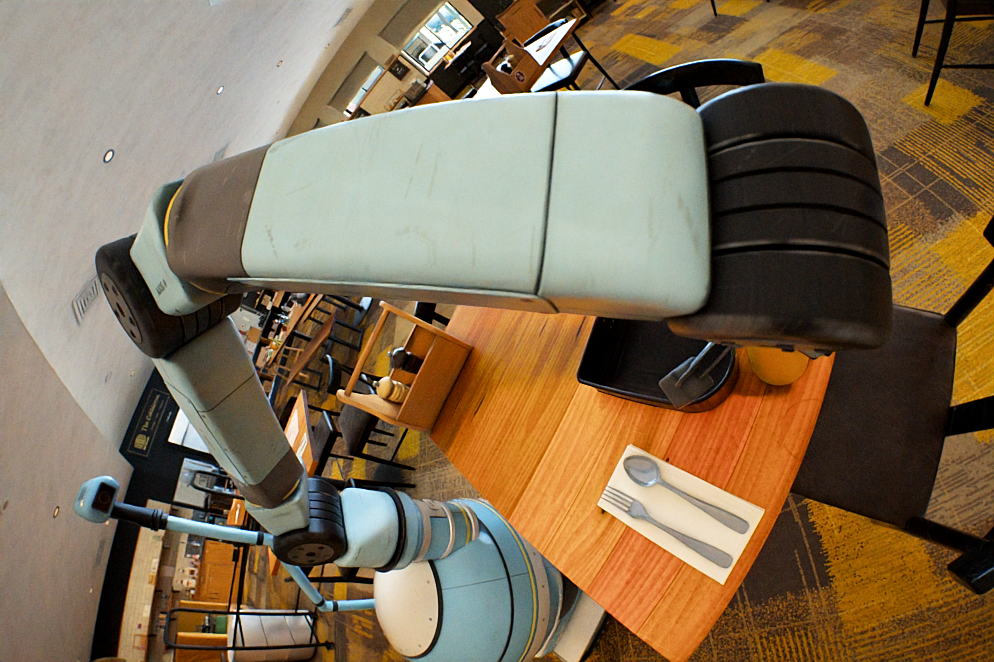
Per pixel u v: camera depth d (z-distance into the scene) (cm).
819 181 6.0
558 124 8.2
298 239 10.2
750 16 151.0
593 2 326.6
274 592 287.5
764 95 6.8
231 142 375.9
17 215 75.1
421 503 64.4
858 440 38.3
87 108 93.5
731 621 62.8
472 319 85.2
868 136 6.0
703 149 8.1
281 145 11.1
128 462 341.5
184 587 346.4
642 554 35.4
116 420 336.5
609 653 78.7
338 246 9.7
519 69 143.4
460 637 50.3
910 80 69.0
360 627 162.2
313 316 683.2
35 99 56.8
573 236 7.9
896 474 31.4
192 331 22.1
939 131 59.4
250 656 144.7
